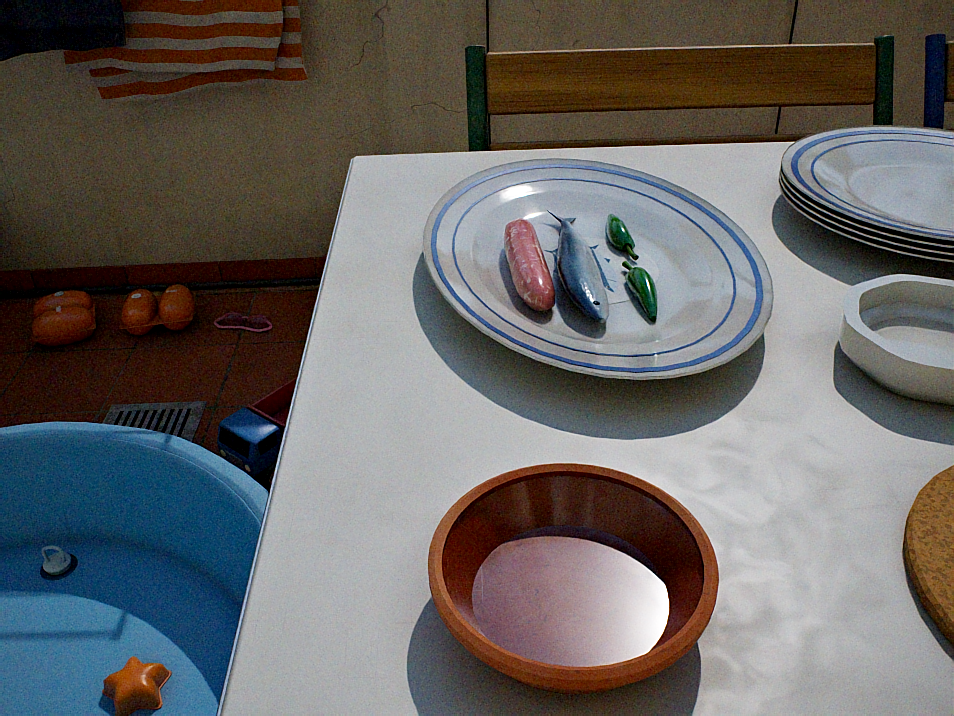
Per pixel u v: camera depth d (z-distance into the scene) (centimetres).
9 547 143.0
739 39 189.7
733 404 51.1
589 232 69.7
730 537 42.2
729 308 56.3
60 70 188.7
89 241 211.9
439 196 78.0
